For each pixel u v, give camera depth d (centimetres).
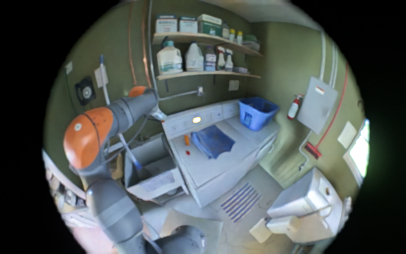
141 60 48.8
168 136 84.8
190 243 16.5
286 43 42.5
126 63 42.6
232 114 116.6
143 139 91.9
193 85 90.9
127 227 10.0
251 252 56.6
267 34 52.1
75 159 6.9
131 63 43.6
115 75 42.6
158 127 98.3
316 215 26.5
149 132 95.0
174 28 34.3
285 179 118.6
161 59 47.1
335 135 35.3
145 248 10.8
